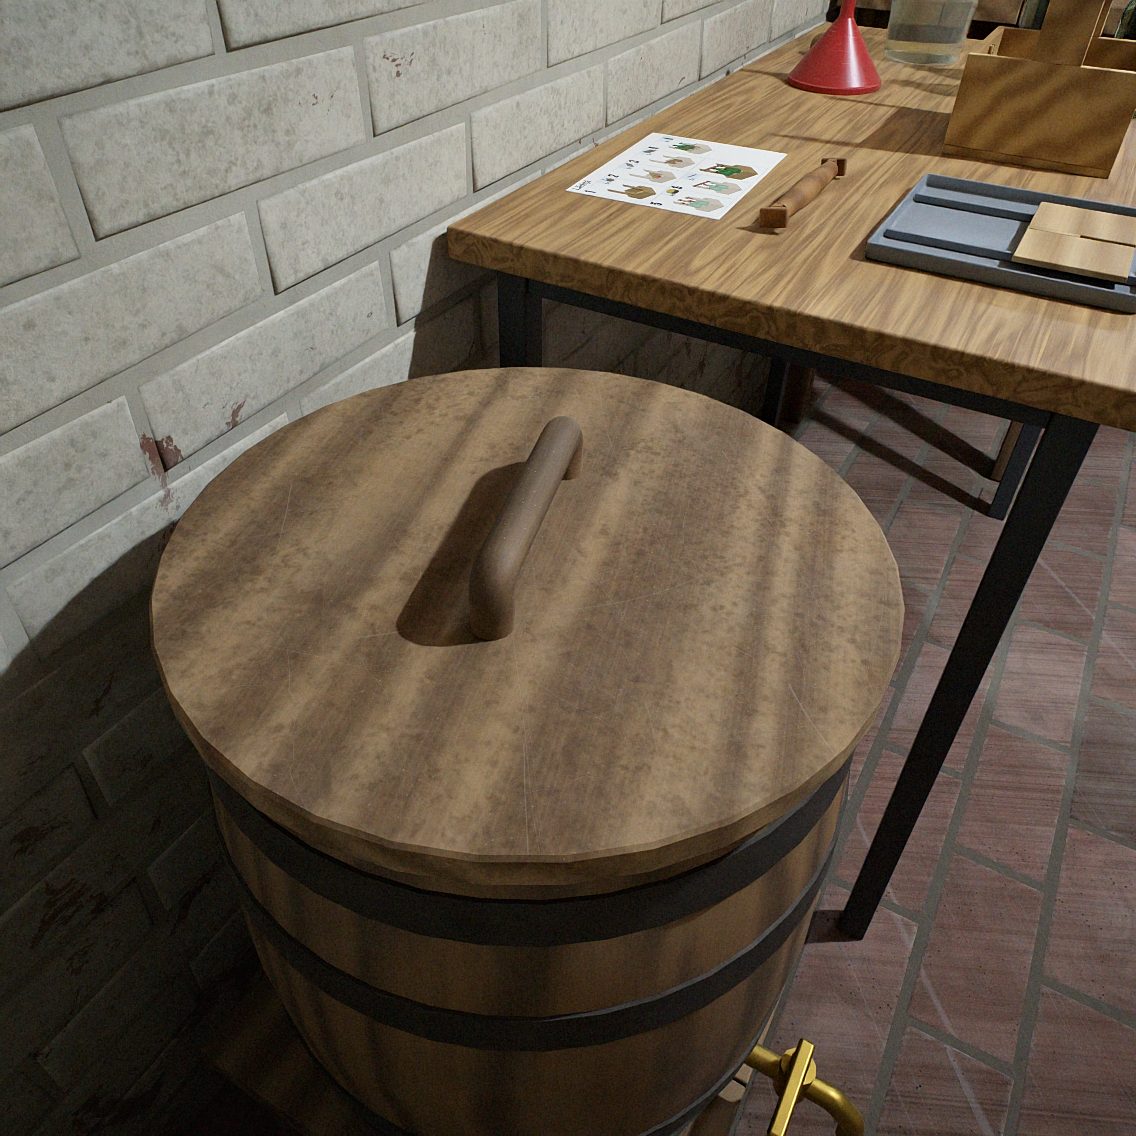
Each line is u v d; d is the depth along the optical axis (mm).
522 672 429
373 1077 523
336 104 638
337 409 603
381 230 721
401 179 723
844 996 1043
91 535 581
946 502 1771
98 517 582
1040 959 1083
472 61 751
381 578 477
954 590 1575
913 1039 1008
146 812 710
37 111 468
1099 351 622
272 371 670
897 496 1783
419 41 689
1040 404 614
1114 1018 1034
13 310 489
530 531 453
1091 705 1383
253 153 590
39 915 649
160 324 572
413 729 402
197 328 598
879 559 497
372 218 708
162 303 568
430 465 556
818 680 429
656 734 402
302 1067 747
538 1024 443
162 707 687
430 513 520
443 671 428
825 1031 1013
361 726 402
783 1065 685
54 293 506
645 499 534
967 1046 1007
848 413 2017
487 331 907
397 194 724
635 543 503
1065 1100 967
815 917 1116
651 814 371
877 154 946
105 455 568
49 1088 725
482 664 432
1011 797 1254
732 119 1034
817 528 517
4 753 578
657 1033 478
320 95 623
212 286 598
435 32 701
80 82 479
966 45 1348
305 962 472
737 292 683
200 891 807
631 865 366
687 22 1072
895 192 858
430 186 757
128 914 733
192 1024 866
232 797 436
